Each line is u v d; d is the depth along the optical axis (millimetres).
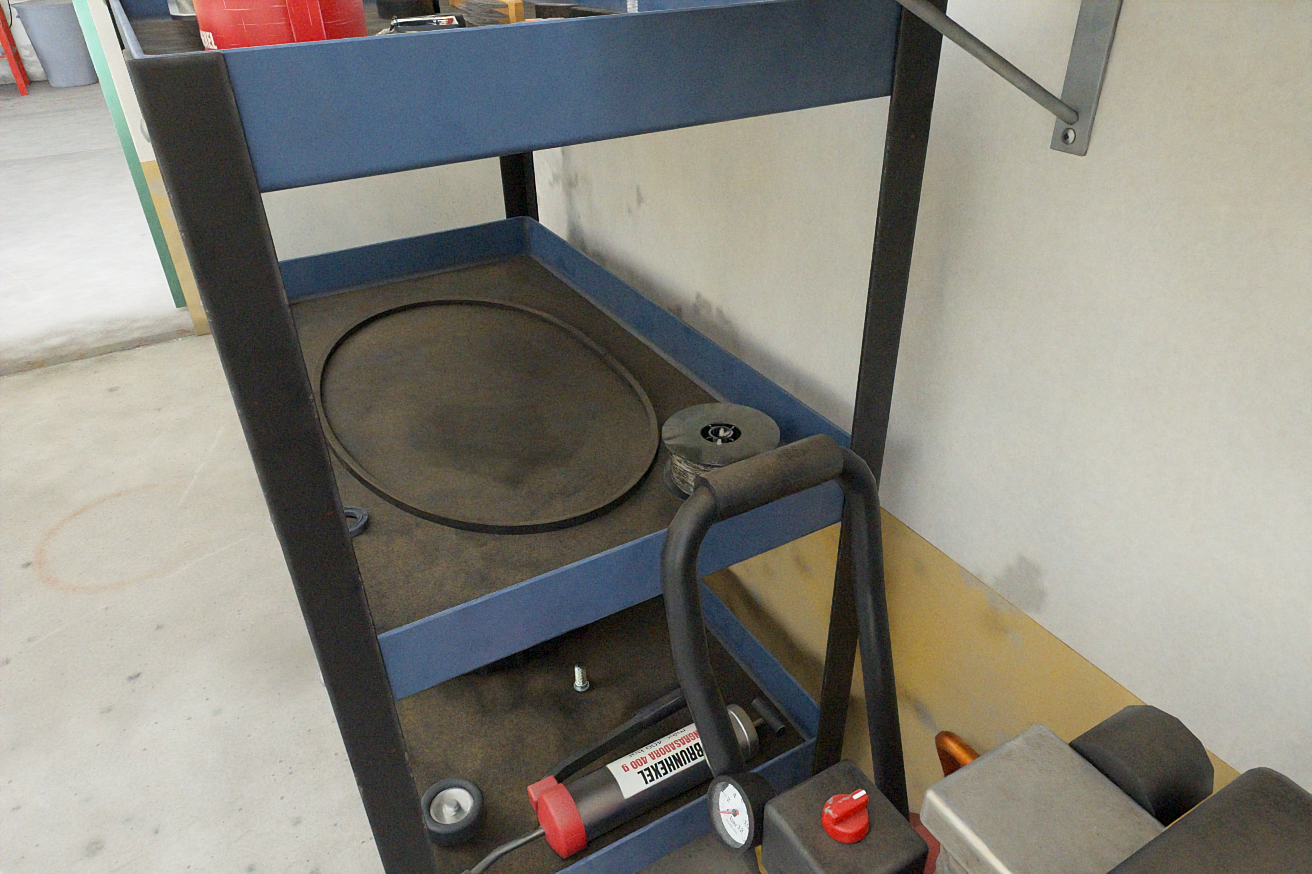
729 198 873
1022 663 693
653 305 956
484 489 754
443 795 826
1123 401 551
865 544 568
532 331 1025
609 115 450
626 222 1088
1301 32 413
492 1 793
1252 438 487
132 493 1575
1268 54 428
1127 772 400
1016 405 627
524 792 871
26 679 1201
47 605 1328
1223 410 497
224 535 1465
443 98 405
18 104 4707
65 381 1952
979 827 388
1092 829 386
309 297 1122
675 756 841
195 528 1483
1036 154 556
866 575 576
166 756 1088
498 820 846
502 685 990
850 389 789
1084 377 571
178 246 2032
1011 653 701
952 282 647
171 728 1125
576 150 1157
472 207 1415
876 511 562
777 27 475
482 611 562
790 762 848
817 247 774
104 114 4433
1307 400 456
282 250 1300
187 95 352
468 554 680
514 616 578
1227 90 448
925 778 855
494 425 845
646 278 1083
